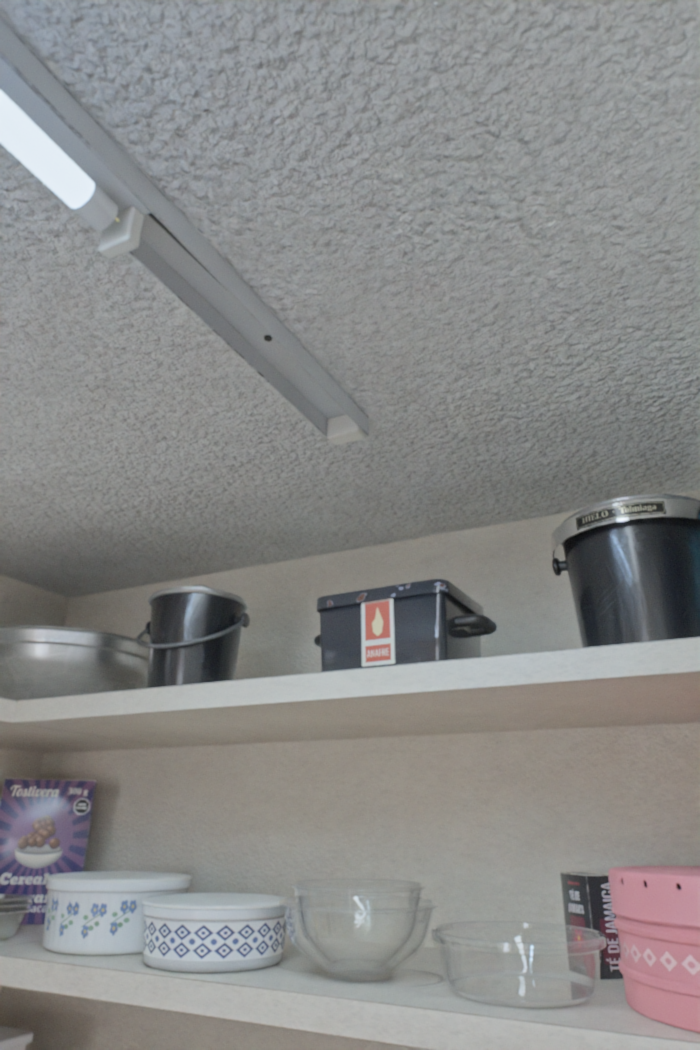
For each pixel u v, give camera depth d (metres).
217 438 1.003
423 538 1.332
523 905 1.040
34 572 1.543
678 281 0.707
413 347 0.809
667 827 0.993
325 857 1.201
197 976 0.844
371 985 0.807
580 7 0.474
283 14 0.480
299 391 0.886
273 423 0.964
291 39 0.495
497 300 0.736
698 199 0.616
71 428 0.983
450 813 1.133
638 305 0.740
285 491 1.158
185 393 0.900
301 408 0.883
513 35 0.491
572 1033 0.645
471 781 1.136
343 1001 0.744
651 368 0.840
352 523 1.276
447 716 0.995
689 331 0.778
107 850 1.407
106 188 0.576
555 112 0.543
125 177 0.571
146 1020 1.244
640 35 0.490
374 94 0.531
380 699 0.872
